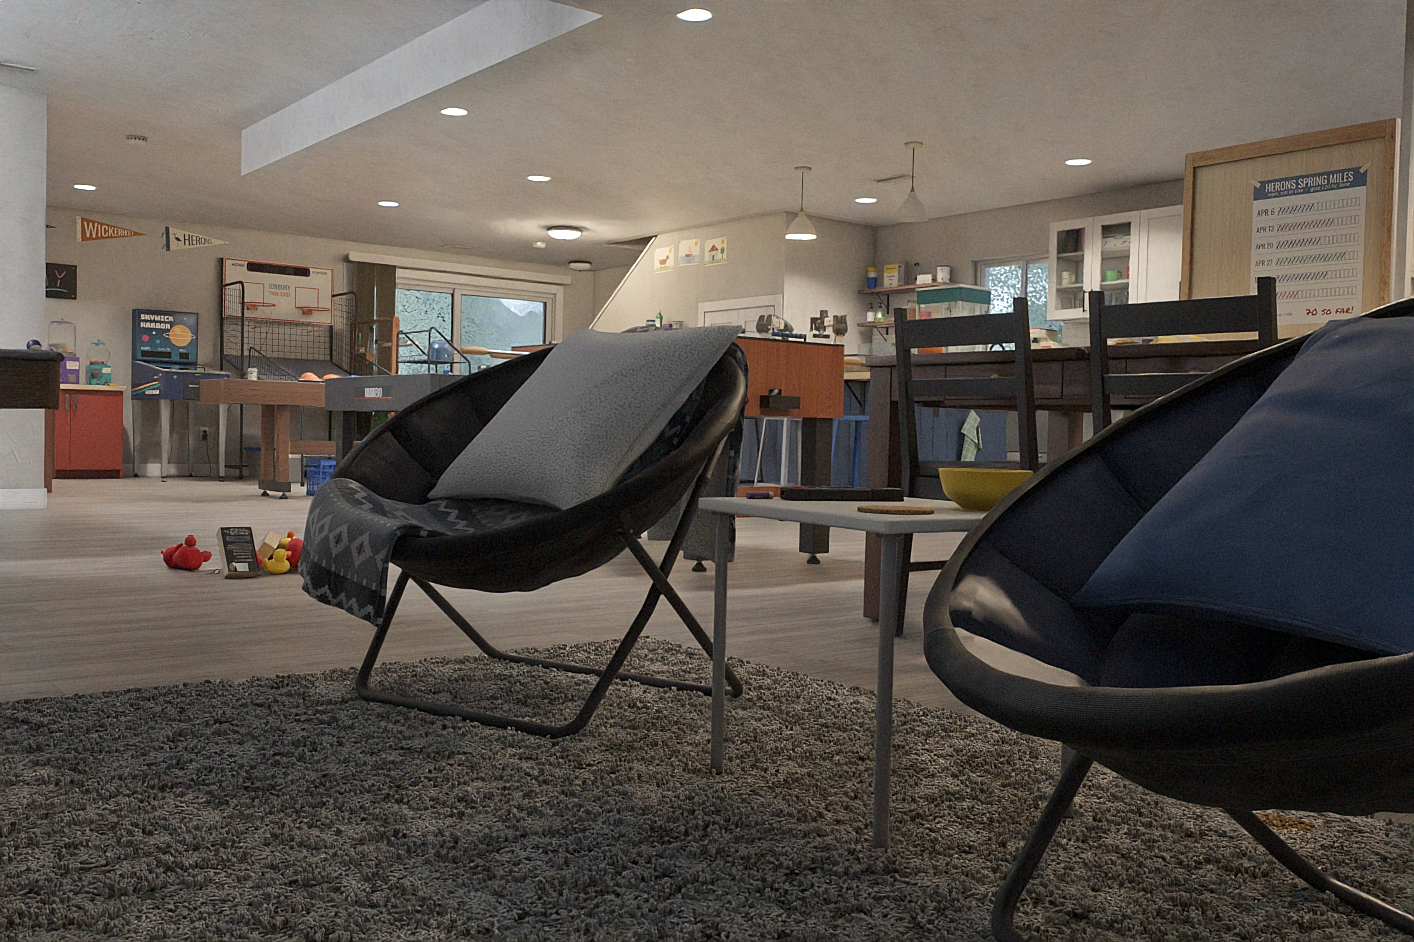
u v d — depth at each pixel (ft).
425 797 5.552
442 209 34.161
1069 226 28.970
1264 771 2.812
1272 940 4.215
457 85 18.330
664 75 20.753
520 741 6.641
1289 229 16.822
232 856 4.866
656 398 7.294
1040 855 4.298
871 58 19.540
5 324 22.602
